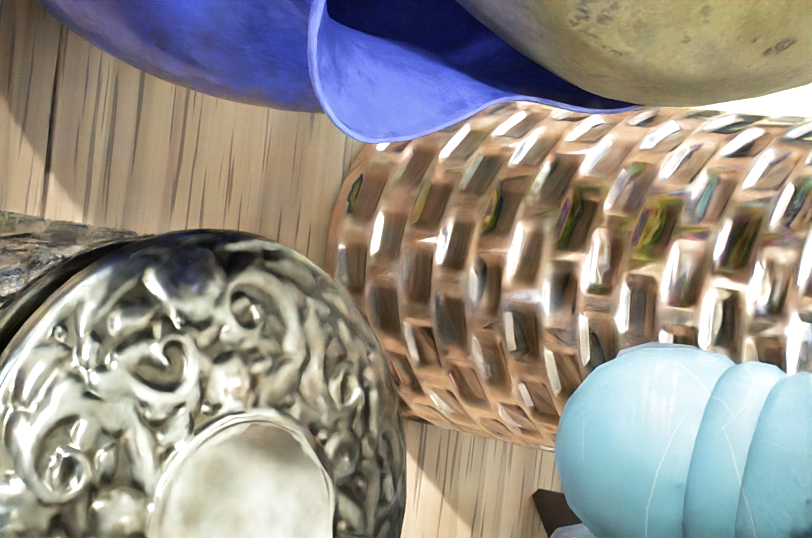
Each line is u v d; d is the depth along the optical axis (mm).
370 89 275
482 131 427
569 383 398
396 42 296
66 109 389
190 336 315
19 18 379
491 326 406
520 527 491
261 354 324
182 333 314
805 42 275
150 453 309
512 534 489
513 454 486
